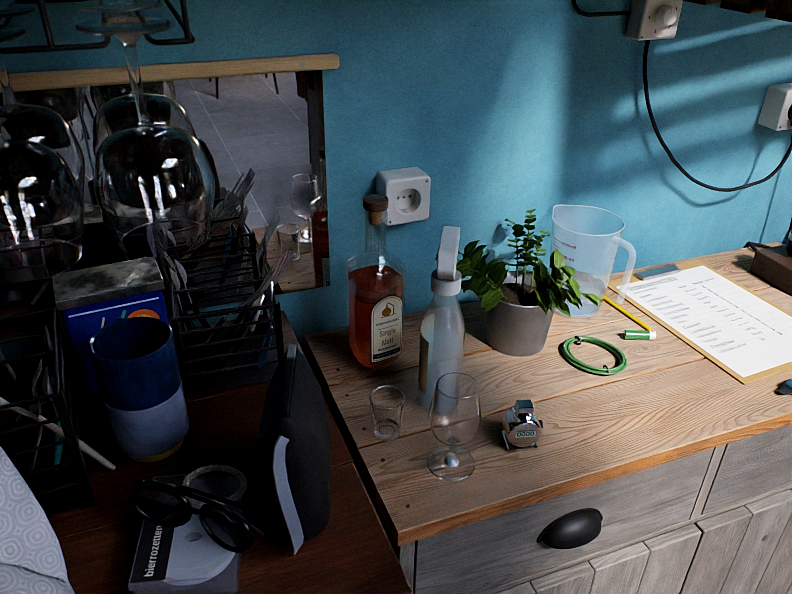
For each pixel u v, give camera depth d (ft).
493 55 3.186
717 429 2.989
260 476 2.074
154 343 2.509
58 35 2.510
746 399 3.168
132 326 2.465
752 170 4.204
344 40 2.900
